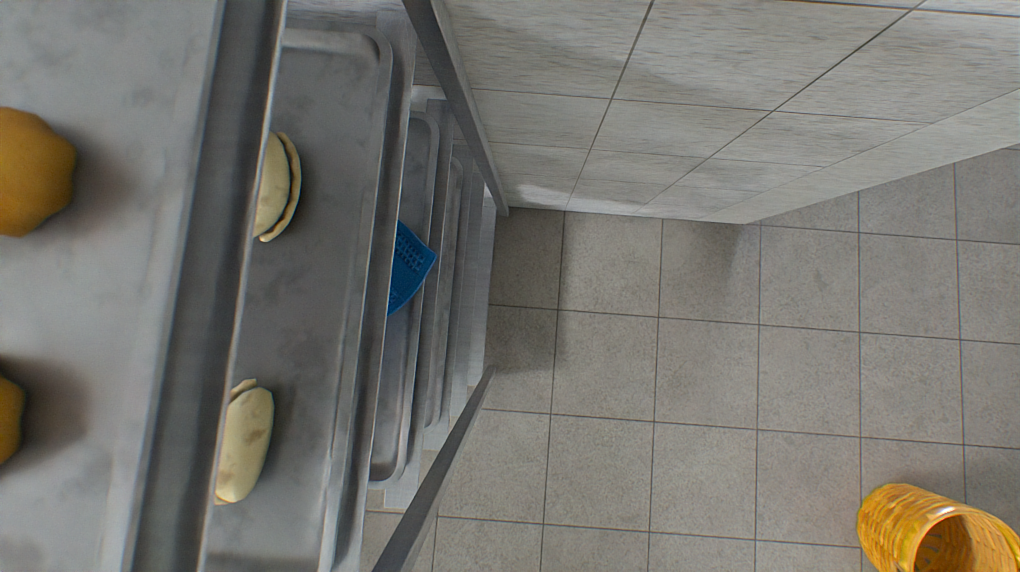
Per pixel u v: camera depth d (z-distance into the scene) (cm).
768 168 77.0
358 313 33.1
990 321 130.8
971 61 40.5
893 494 119.0
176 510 16.5
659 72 46.7
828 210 134.2
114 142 17.9
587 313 130.1
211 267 17.5
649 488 124.7
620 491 124.5
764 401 127.7
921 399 128.1
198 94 16.2
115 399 16.8
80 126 17.9
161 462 16.7
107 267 17.3
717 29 38.5
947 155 64.4
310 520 33.1
